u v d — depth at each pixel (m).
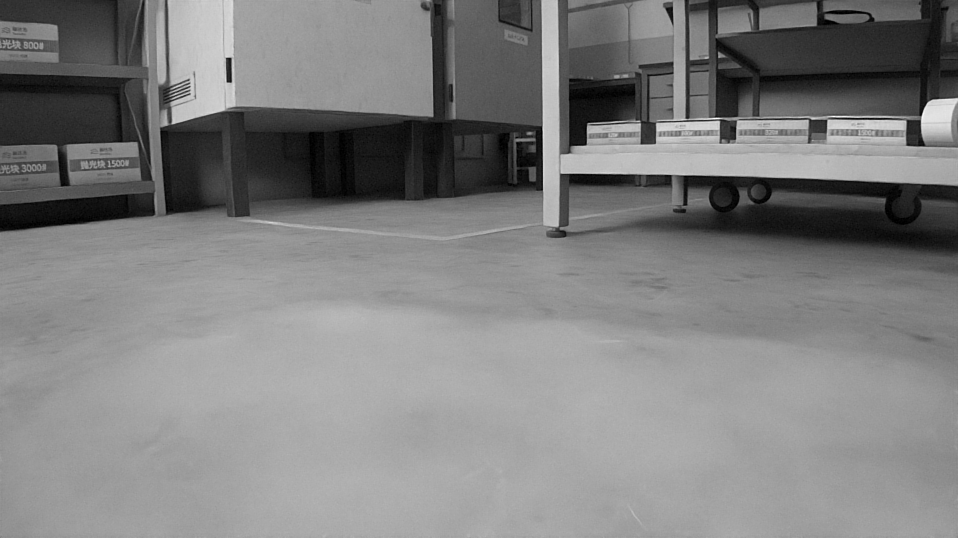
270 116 1.967
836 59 1.755
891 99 3.208
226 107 1.683
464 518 0.222
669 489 0.238
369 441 0.289
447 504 0.233
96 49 2.064
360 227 1.369
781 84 3.652
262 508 0.226
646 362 0.402
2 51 1.556
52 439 0.274
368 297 0.621
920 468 0.235
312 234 1.242
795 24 3.498
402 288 0.666
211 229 1.419
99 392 0.343
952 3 2.855
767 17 3.609
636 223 1.375
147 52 1.871
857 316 0.502
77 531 0.198
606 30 4.443
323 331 0.491
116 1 2.079
